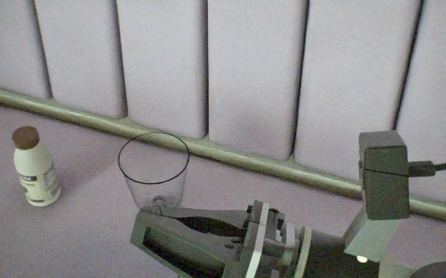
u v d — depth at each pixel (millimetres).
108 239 1144
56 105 1383
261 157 1276
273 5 1042
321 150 1184
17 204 1199
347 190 1241
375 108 1091
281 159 1239
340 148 1167
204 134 1280
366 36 1018
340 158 1180
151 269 1101
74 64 1265
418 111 1066
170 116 1261
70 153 1284
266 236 427
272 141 1211
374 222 387
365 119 1111
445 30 970
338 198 1200
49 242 1141
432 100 1045
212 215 430
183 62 1171
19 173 1140
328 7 1012
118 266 1106
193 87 1200
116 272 1098
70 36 1225
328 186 1251
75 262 1113
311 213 1178
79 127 1337
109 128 1362
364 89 1076
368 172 373
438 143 1090
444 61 998
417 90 1044
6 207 1195
